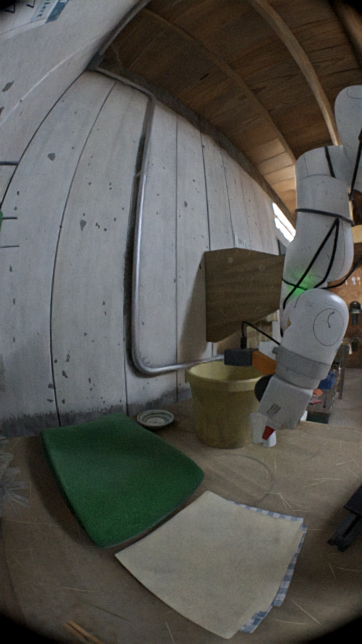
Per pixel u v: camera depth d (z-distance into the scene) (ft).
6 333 1.050
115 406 1.617
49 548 0.250
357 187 0.527
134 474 0.679
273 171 4.613
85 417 1.413
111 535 0.371
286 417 0.635
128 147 1.763
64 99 1.097
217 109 2.708
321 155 0.524
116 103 1.577
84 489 0.526
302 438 1.078
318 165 0.542
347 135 0.306
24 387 1.104
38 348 1.217
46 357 1.255
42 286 1.258
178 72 1.779
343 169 0.491
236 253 2.178
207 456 1.048
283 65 1.233
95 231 1.562
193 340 2.351
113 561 0.284
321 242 0.579
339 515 0.350
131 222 1.819
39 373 1.203
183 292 2.273
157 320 2.004
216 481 0.801
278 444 1.075
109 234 1.657
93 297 1.553
